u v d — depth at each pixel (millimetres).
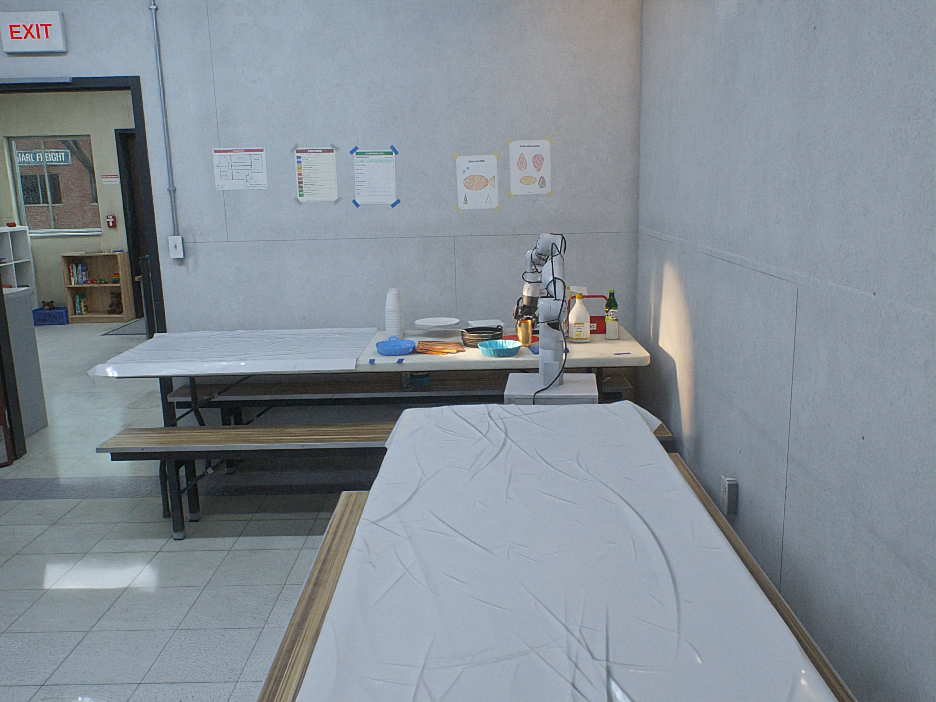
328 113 4154
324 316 4375
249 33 4076
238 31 4075
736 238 2614
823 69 1930
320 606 2067
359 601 1482
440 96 4131
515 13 4045
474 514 1873
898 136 1592
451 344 3750
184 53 4099
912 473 1568
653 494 1961
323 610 2048
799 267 2101
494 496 1976
